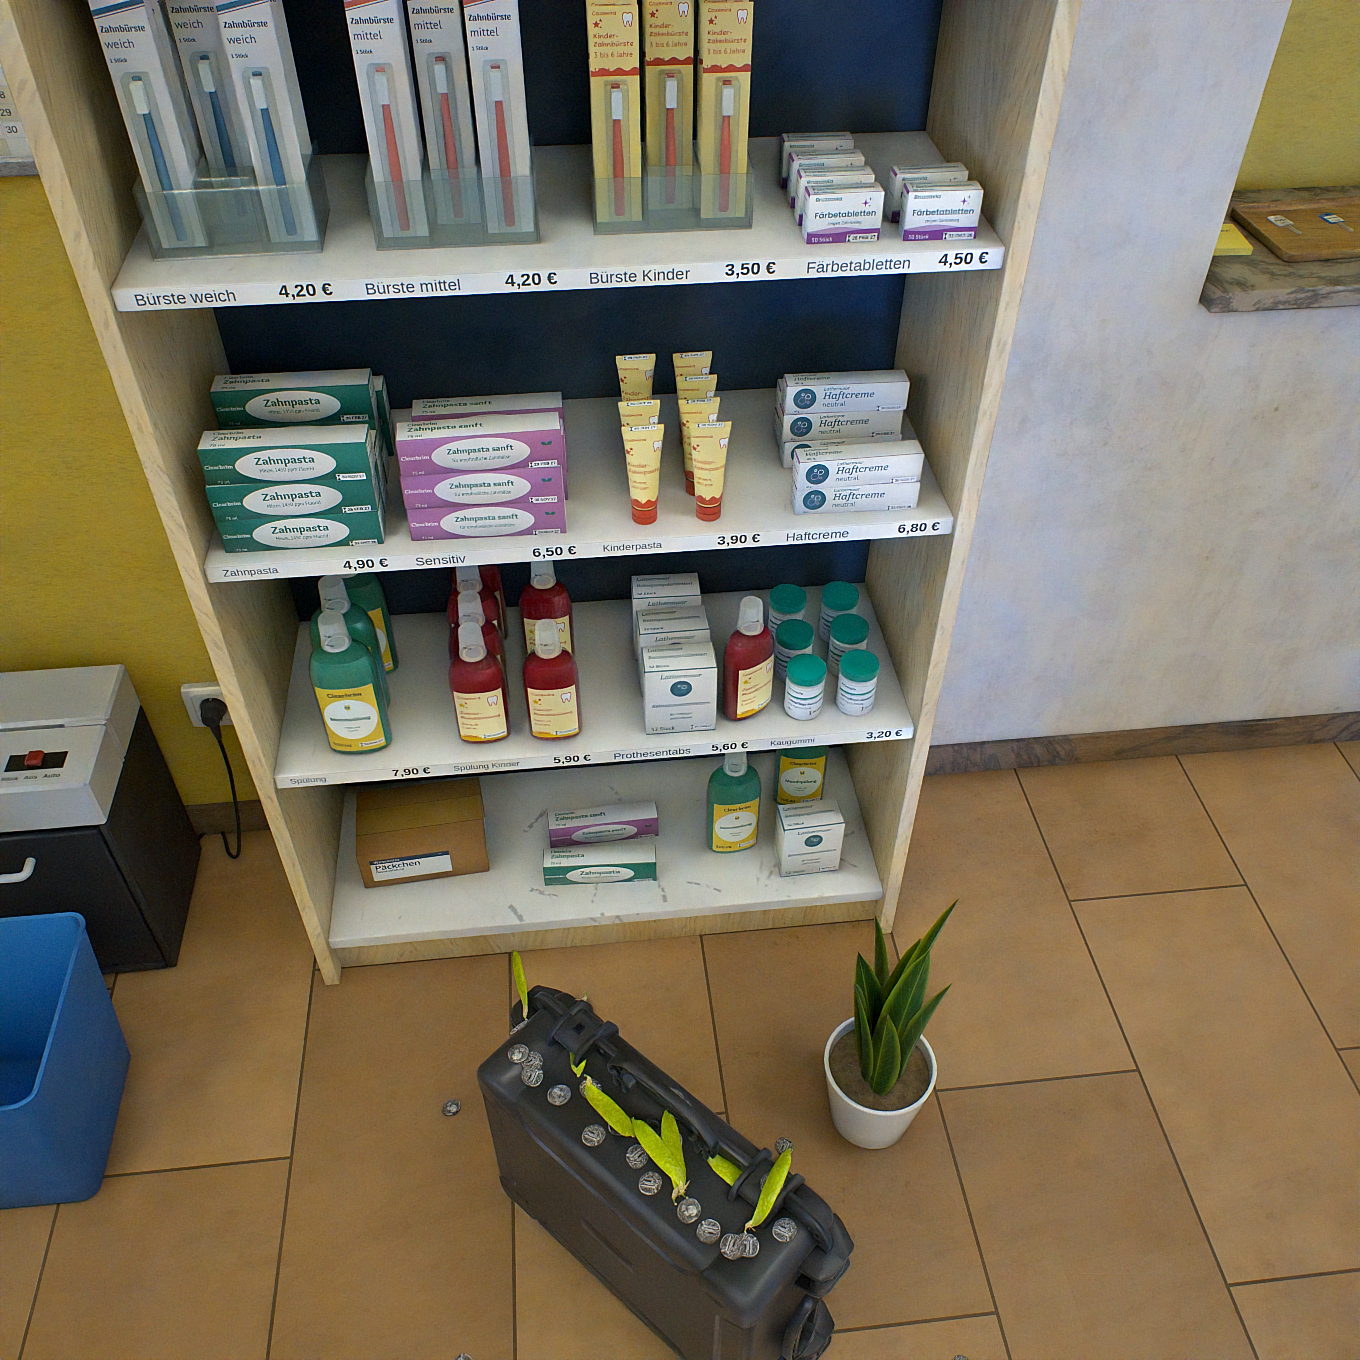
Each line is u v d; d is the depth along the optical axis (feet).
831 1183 5.479
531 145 4.512
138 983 6.208
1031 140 3.653
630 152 3.867
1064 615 6.499
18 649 5.898
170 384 4.207
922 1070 5.456
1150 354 5.461
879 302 5.095
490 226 3.941
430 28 3.594
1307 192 5.925
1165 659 6.814
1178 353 5.474
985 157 4.033
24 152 4.372
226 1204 5.407
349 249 3.890
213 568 4.422
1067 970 6.273
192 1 3.550
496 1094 4.635
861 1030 5.161
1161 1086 5.816
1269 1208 5.402
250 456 4.210
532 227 3.957
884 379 4.676
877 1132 5.407
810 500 4.607
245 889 6.628
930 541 4.967
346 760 5.257
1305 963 6.306
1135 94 4.670
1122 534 6.159
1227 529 6.212
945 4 4.309
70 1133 5.087
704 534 4.563
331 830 6.279
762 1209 4.176
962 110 4.217
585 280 3.831
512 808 6.611
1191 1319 5.073
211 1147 5.593
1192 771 7.254
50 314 4.795
